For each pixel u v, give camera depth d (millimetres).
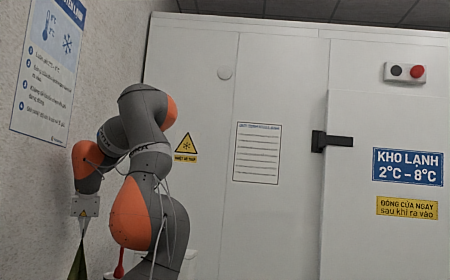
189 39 2773
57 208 1669
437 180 2483
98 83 2005
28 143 1409
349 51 2728
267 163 2624
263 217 2574
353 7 3555
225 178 2619
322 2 3517
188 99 2707
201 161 2641
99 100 2036
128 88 1407
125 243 1185
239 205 2590
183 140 2663
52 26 1506
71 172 1776
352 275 2412
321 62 2722
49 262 1637
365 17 3715
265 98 2694
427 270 2405
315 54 2731
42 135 1496
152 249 1222
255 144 2646
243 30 2772
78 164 1621
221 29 2777
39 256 1551
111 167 1716
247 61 2737
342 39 2743
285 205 2582
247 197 2597
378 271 2411
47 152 1548
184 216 1257
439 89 2671
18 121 1334
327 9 3631
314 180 2602
